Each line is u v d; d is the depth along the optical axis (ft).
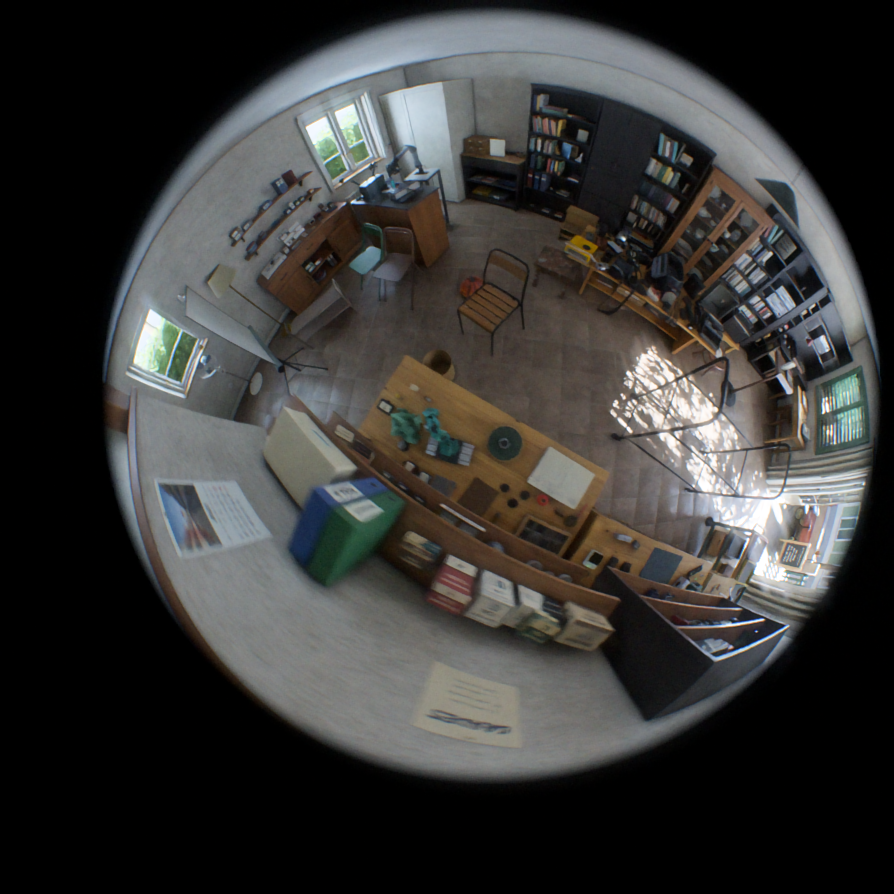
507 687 0.759
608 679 0.866
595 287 7.714
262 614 0.424
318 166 4.647
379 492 1.796
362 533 1.253
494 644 1.273
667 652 0.751
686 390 7.059
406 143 6.418
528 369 7.318
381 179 5.530
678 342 7.065
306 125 2.567
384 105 3.983
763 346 6.186
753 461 6.157
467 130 5.990
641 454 6.588
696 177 3.369
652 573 3.255
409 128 5.454
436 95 3.571
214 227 2.424
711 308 6.159
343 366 7.487
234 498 0.972
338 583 1.142
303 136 2.831
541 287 8.082
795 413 4.477
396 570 1.756
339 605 0.944
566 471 4.080
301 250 6.143
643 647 1.024
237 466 1.272
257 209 3.758
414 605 1.402
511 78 2.981
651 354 7.409
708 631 0.857
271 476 1.632
